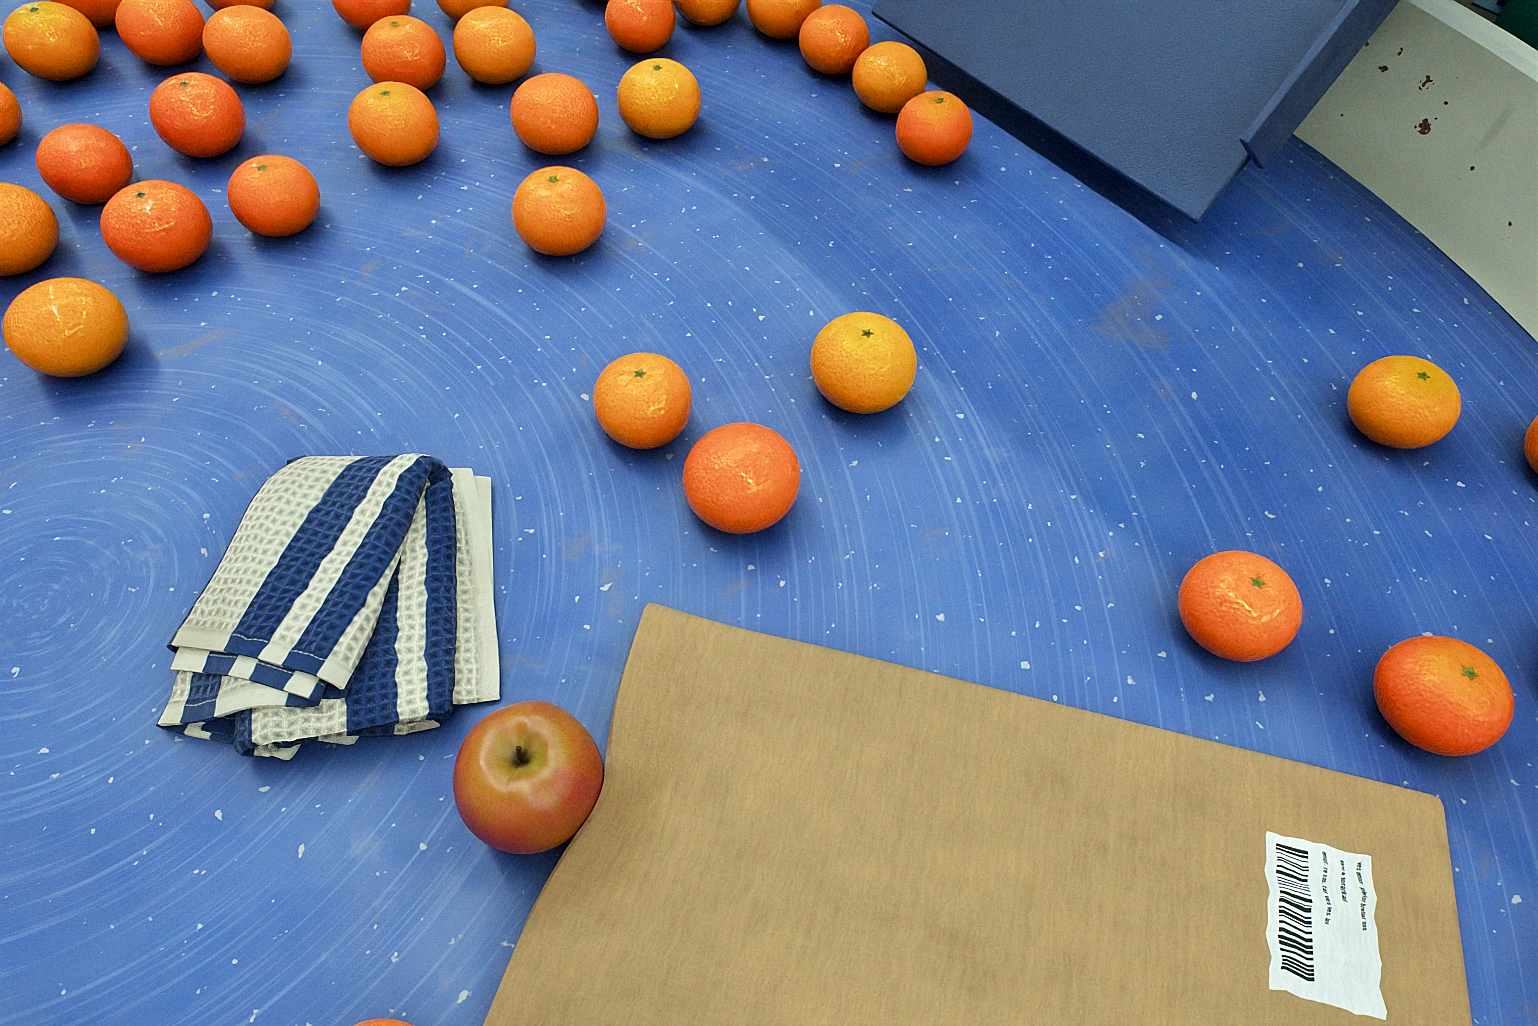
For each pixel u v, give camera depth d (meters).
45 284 0.641
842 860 0.489
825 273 0.748
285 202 0.724
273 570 0.533
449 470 0.577
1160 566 0.600
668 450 0.644
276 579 0.530
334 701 0.505
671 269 0.746
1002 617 0.577
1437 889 0.488
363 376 0.676
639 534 0.605
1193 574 0.552
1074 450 0.652
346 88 0.876
